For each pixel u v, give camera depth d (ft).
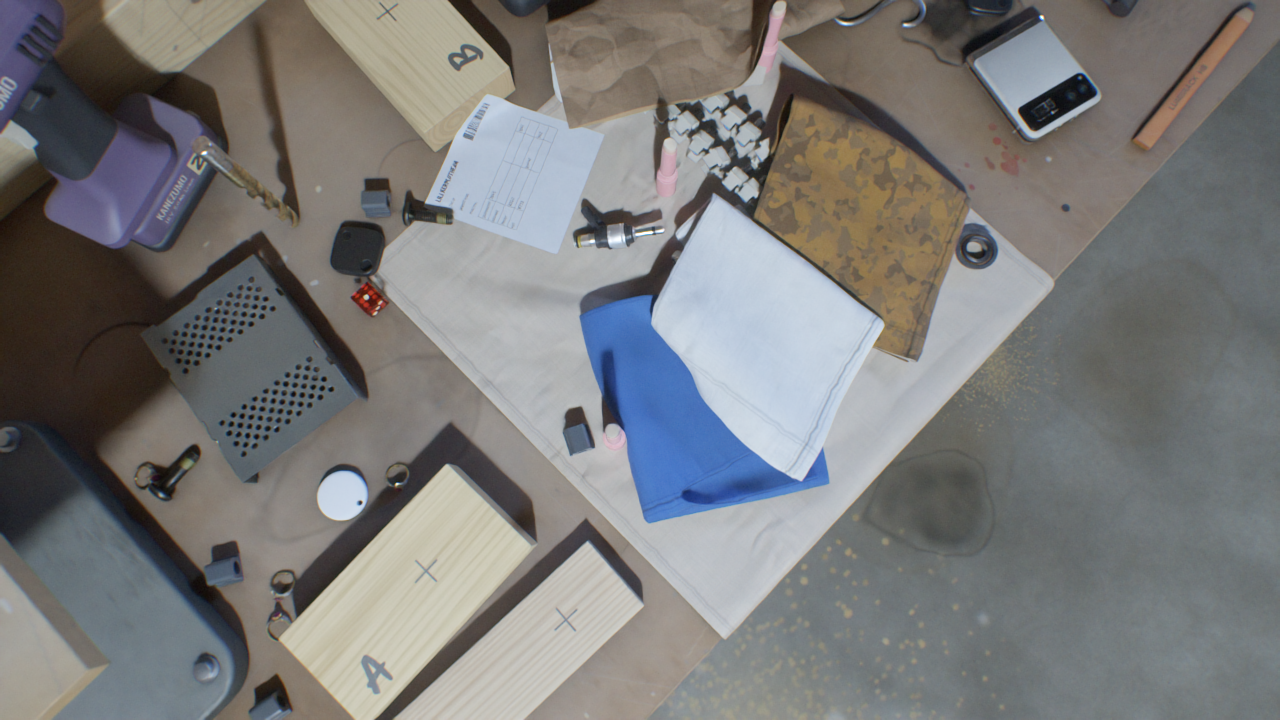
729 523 2.078
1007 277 2.205
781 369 2.079
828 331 2.112
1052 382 5.145
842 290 2.121
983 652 4.837
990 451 5.061
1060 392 5.133
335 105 2.295
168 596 1.954
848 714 4.769
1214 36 2.347
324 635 1.908
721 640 4.844
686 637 2.030
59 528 1.983
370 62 2.185
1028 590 4.905
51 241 2.217
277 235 2.222
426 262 2.205
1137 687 4.804
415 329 2.175
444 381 2.148
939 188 2.153
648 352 2.126
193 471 2.102
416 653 1.902
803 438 2.040
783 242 2.161
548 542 2.072
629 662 2.018
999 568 4.929
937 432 5.082
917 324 2.147
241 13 2.327
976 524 4.977
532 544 1.974
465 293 2.189
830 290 2.110
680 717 4.762
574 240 2.189
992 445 5.068
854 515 4.982
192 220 2.230
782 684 4.799
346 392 2.047
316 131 2.280
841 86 2.313
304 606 2.040
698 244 2.122
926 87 2.313
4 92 1.590
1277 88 5.532
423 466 2.106
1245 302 5.248
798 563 4.929
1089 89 2.249
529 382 2.145
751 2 2.229
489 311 2.180
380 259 2.195
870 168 2.141
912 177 2.135
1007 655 4.835
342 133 2.279
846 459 2.107
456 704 1.940
